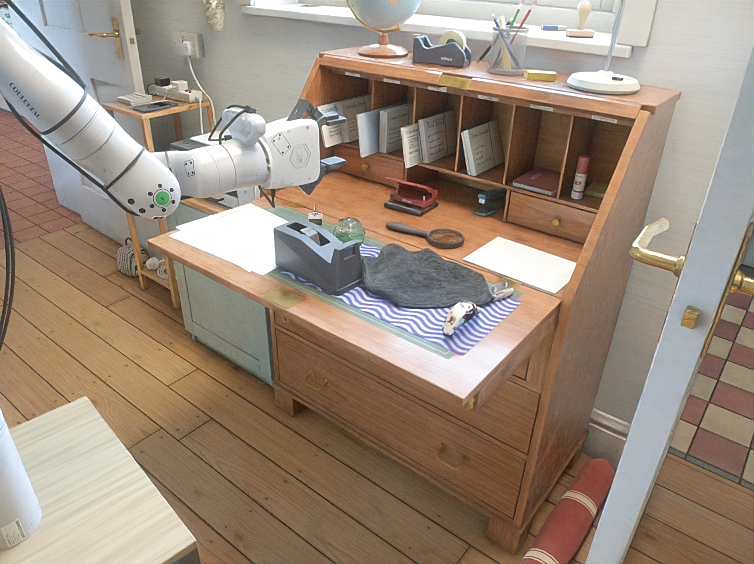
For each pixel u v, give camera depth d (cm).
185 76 229.4
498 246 127.5
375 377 152.0
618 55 125.6
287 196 151.8
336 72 155.4
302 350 168.5
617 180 107.6
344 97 163.9
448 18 166.8
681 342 58.8
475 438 137.1
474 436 137.1
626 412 162.0
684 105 123.9
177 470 165.3
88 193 291.6
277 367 180.7
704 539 148.7
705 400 196.5
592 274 112.6
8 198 339.5
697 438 180.6
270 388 197.4
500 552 144.8
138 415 184.4
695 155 126.3
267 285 111.8
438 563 141.8
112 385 196.6
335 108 161.0
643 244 64.8
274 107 204.2
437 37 154.4
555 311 108.3
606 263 119.0
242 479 163.2
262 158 83.9
